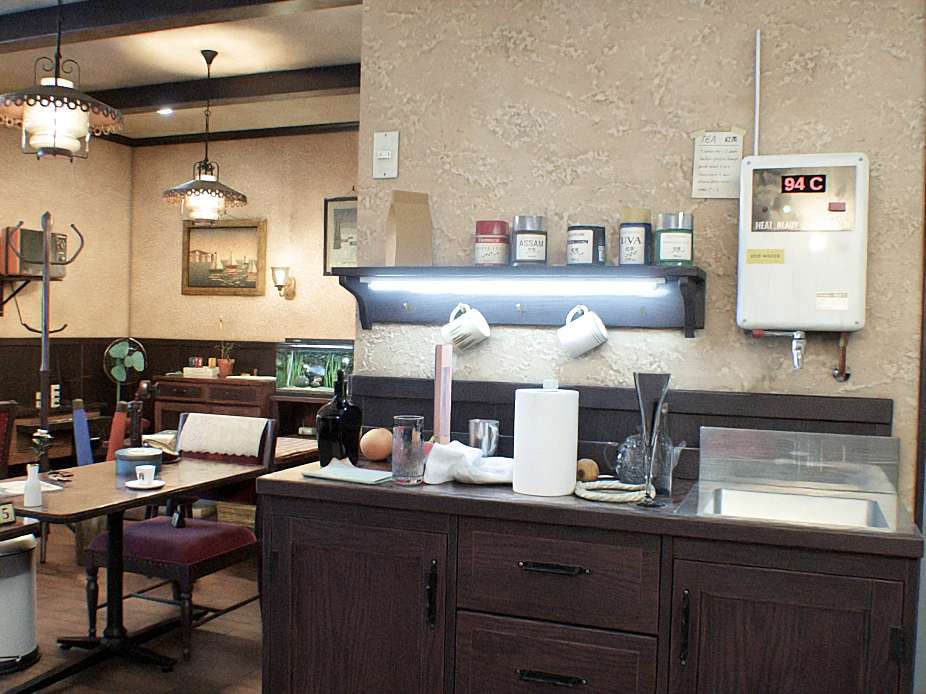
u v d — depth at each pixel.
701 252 2.011
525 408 1.768
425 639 1.780
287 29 4.265
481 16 2.191
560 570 1.643
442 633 1.767
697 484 1.925
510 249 2.172
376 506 1.816
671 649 1.606
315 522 1.867
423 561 1.780
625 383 2.076
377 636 1.827
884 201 1.872
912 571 1.461
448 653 1.763
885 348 1.876
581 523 1.638
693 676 1.592
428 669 1.778
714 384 2.004
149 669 2.983
